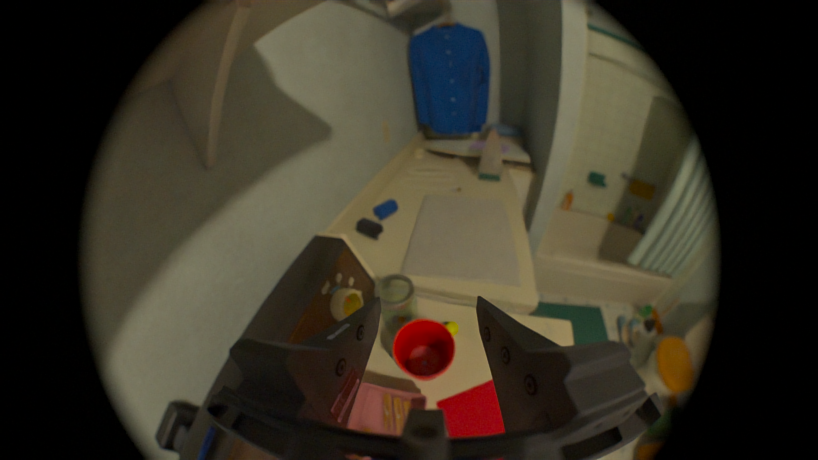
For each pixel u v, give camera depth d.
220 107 0.172
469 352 0.394
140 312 0.159
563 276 1.238
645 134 0.739
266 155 0.371
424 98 1.098
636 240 1.234
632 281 0.990
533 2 0.452
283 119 0.382
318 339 0.079
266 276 0.435
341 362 0.077
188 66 0.110
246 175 0.337
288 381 0.051
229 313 0.340
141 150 0.128
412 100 1.178
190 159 0.216
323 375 0.066
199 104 0.155
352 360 0.087
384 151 0.935
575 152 1.189
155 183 0.167
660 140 0.670
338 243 0.415
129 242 0.141
